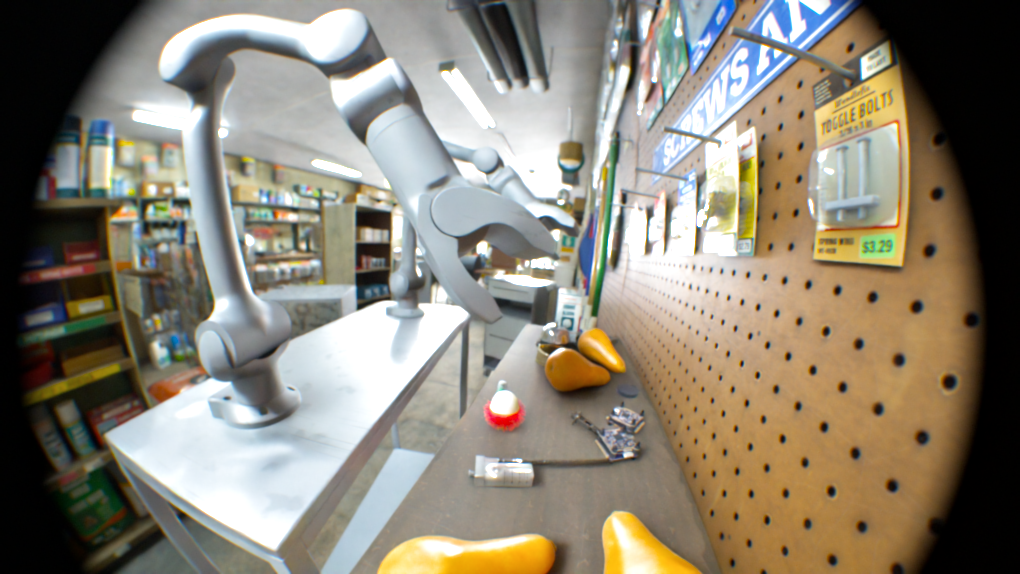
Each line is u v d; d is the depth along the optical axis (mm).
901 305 61
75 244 368
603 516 205
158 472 152
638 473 255
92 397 517
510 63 1546
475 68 1939
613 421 335
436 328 701
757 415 160
